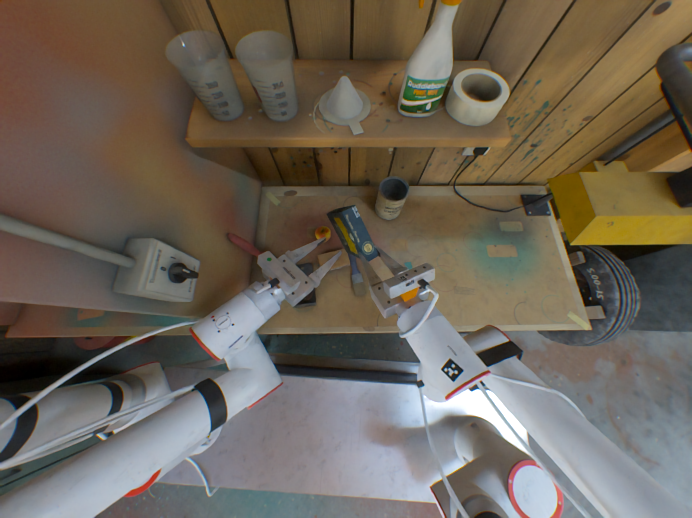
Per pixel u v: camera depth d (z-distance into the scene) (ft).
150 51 1.303
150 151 1.297
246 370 1.439
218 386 1.289
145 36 1.271
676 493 4.322
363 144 1.497
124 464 0.912
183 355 4.961
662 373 4.969
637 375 4.951
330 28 1.515
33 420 1.055
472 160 2.586
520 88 1.911
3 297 0.737
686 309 4.082
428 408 2.298
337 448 2.185
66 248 0.847
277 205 2.933
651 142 2.265
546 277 2.679
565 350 5.091
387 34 1.552
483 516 1.390
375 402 2.309
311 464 2.143
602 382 4.899
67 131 0.910
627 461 0.883
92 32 1.004
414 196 3.001
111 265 1.076
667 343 5.165
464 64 1.680
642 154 2.334
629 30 1.548
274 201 2.950
